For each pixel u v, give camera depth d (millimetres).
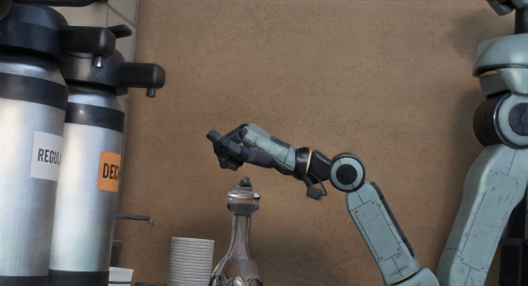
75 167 1253
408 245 1720
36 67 1072
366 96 2287
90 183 1263
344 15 2321
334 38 2319
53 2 755
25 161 1051
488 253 1740
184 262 1794
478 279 1731
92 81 1269
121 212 2366
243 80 2349
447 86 2253
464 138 2231
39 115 1066
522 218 1929
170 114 2373
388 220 1698
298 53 2331
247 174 2318
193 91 2370
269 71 2339
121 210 2366
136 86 1319
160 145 2368
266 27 2355
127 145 2384
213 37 2377
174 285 1798
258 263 2285
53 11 1097
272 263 2279
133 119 2390
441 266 1761
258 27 2359
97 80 1273
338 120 2292
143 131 2381
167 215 2342
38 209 1066
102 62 1097
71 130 1255
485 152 1804
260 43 2353
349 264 2244
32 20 1062
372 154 2267
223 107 2350
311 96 2312
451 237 1775
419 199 2233
